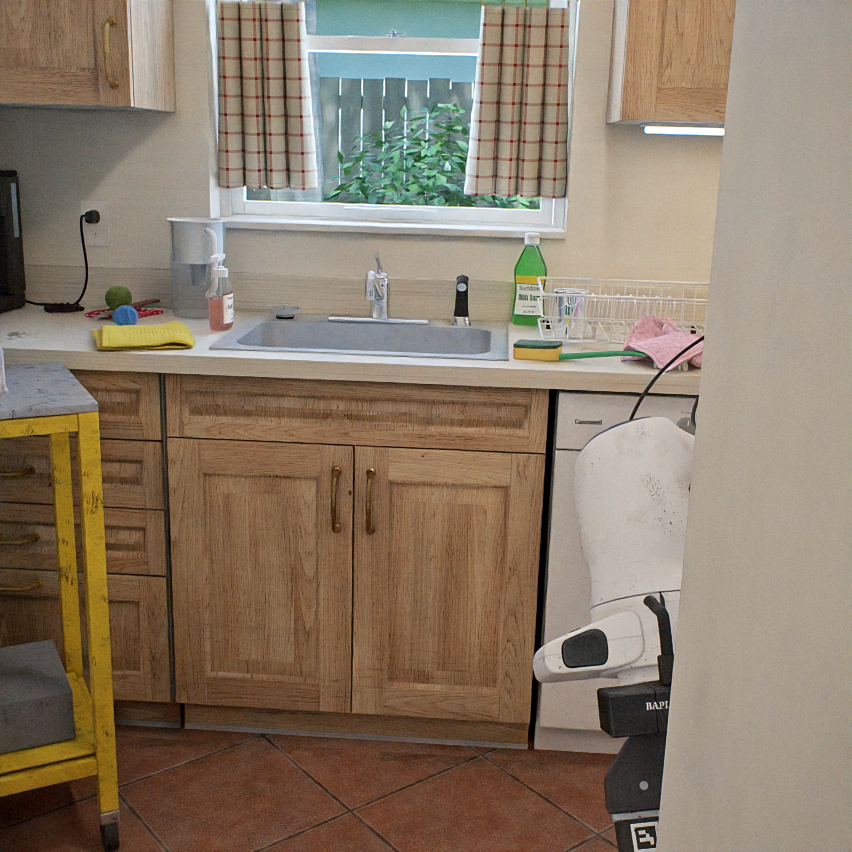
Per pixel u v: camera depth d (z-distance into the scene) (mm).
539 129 2655
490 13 2554
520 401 2181
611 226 2649
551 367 2148
